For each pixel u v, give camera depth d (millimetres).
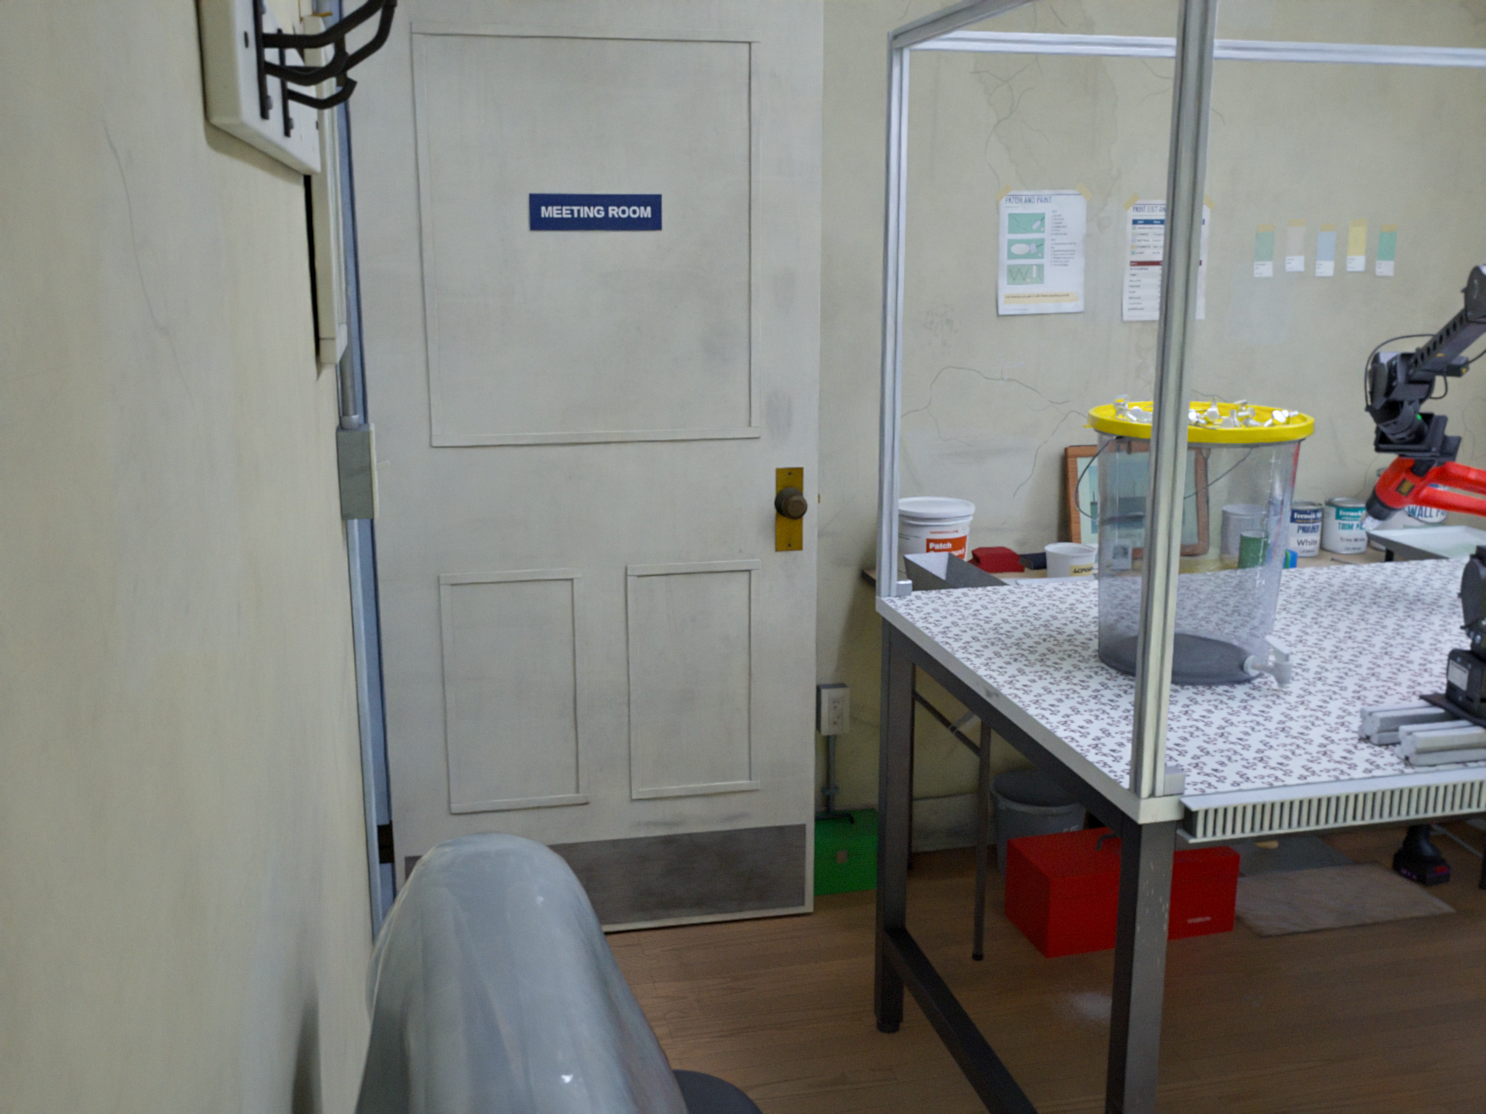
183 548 583
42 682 358
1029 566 3345
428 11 2644
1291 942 3104
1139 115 3283
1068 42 2438
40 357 373
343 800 1542
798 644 3067
